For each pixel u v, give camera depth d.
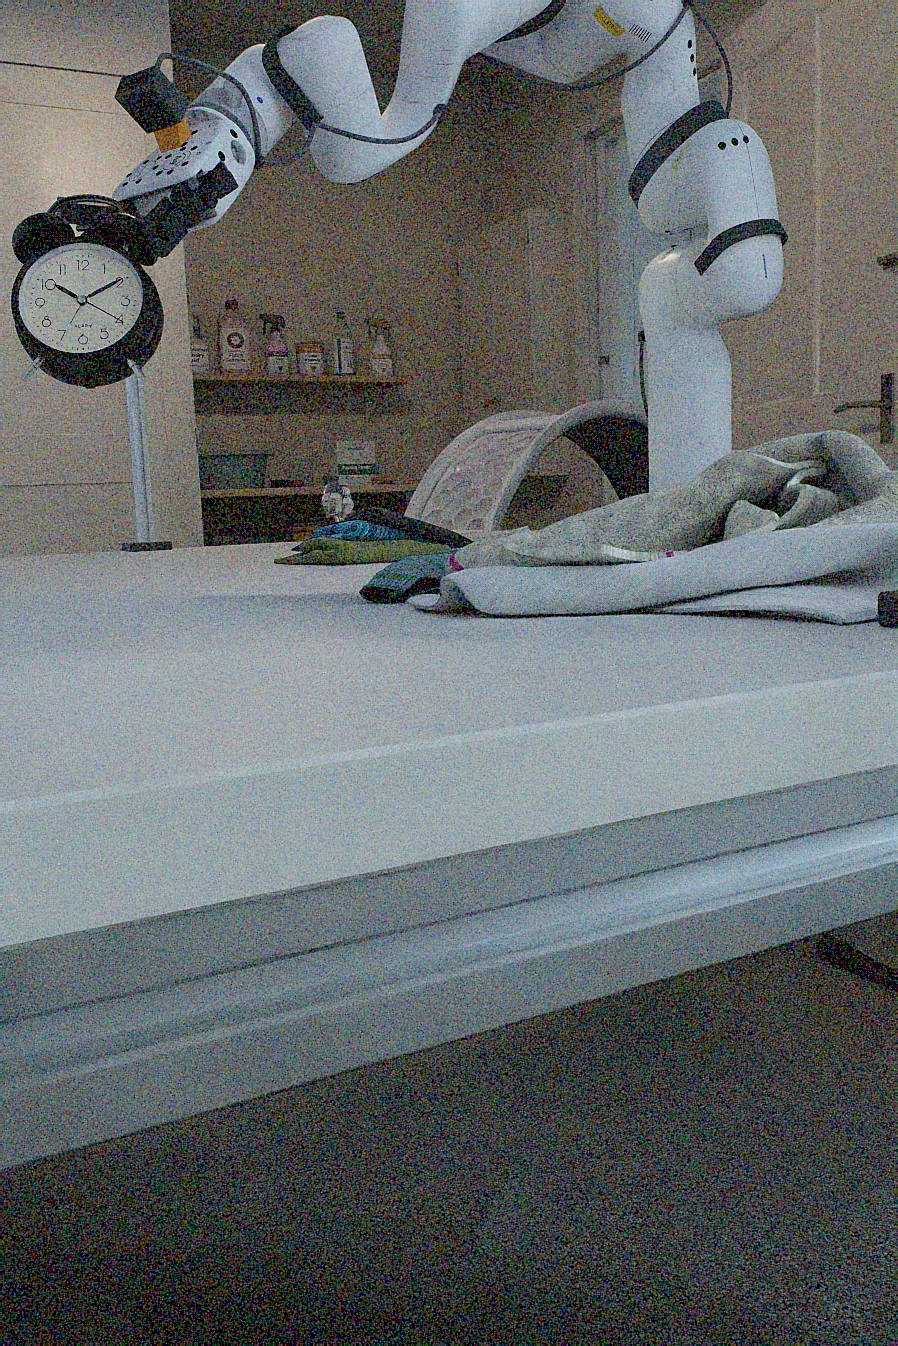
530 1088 1.529
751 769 0.263
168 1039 0.215
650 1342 1.055
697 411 1.217
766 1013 1.721
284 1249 1.212
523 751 0.232
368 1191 1.311
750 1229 1.214
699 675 0.288
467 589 0.445
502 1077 1.562
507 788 0.231
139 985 0.209
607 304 3.779
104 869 0.193
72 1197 1.319
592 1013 1.746
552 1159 1.361
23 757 0.220
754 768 0.263
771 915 0.286
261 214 3.969
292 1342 1.074
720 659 0.314
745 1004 1.755
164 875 0.199
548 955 0.253
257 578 0.789
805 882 0.291
